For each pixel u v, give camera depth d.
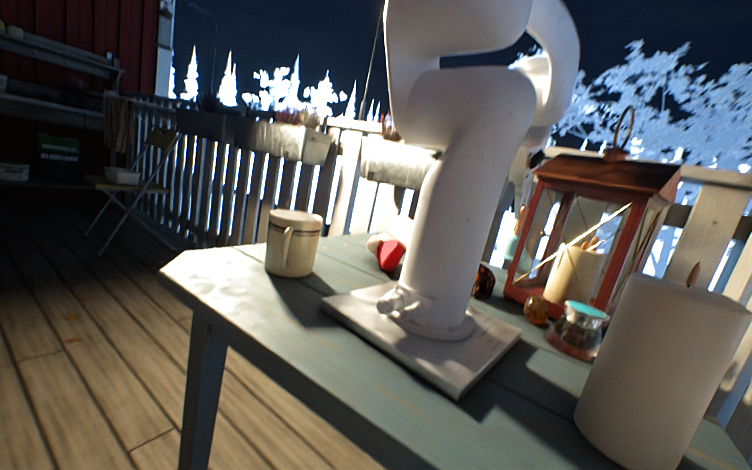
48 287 1.527
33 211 2.456
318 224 0.480
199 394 0.486
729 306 0.219
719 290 0.859
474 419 0.269
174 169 2.509
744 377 0.614
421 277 0.369
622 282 0.506
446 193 0.345
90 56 2.669
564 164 0.552
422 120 0.371
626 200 0.461
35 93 2.484
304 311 0.388
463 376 0.302
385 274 0.591
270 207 1.842
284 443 0.992
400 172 1.111
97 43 2.697
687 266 0.860
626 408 0.250
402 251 0.588
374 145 1.158
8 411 0.904
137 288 1.692
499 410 0.287
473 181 0.336
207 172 2.206
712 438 0.316
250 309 0.365
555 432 0.275
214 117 1.739
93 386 1.044
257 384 1.209
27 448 0.821
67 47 2.549
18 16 2.338
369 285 0.519
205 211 2.252
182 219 2.450
